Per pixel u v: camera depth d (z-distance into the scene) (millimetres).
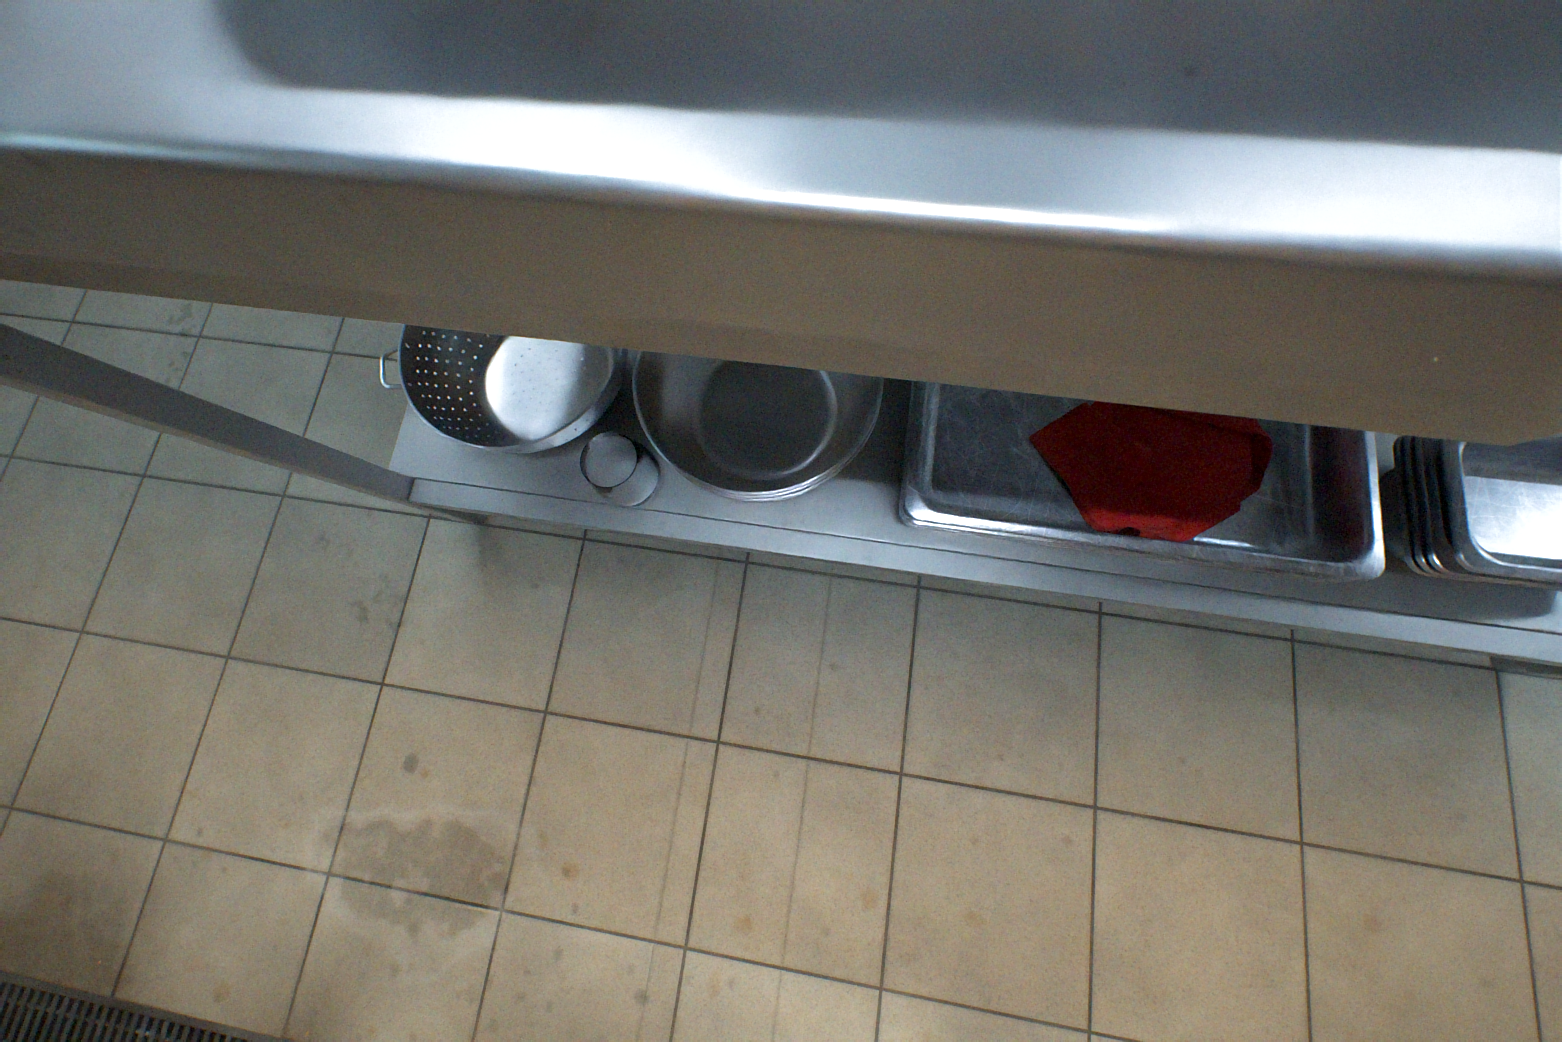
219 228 111
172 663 948
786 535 731
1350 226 76
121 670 950
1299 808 804
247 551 984
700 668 895
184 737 919
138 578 985
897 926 800
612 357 780
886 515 728
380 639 935
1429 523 603
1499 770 799
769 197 83
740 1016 788
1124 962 775
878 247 88
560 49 91
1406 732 816
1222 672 848
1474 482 646
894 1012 778
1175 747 829
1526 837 779
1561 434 591
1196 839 802
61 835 897
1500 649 652
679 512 746
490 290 119
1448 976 750
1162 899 788
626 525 746
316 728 910
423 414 670
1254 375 107
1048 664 865
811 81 87
